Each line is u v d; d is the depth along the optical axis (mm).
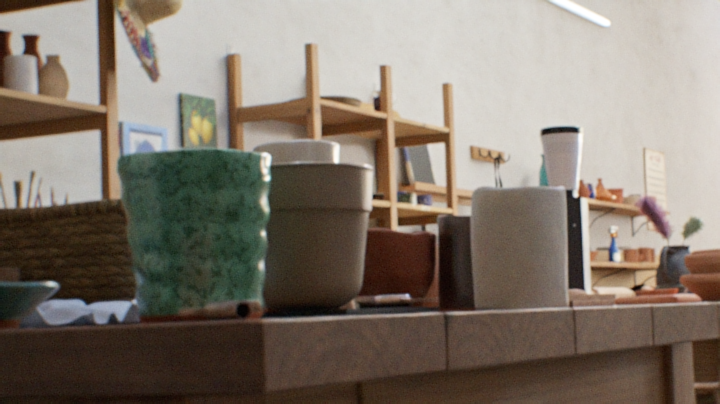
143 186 767
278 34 5626
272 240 862
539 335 854
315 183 857
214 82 5214
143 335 614
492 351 792
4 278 1003
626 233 9282
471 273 1049
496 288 934
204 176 762
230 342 594
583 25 8784
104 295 1045
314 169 857
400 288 1055
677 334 1104
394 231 1050
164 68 4949
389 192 5601
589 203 8071
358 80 6186
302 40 5787
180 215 761
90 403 664
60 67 3805
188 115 5029
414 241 1057
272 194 858
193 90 5094
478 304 947
